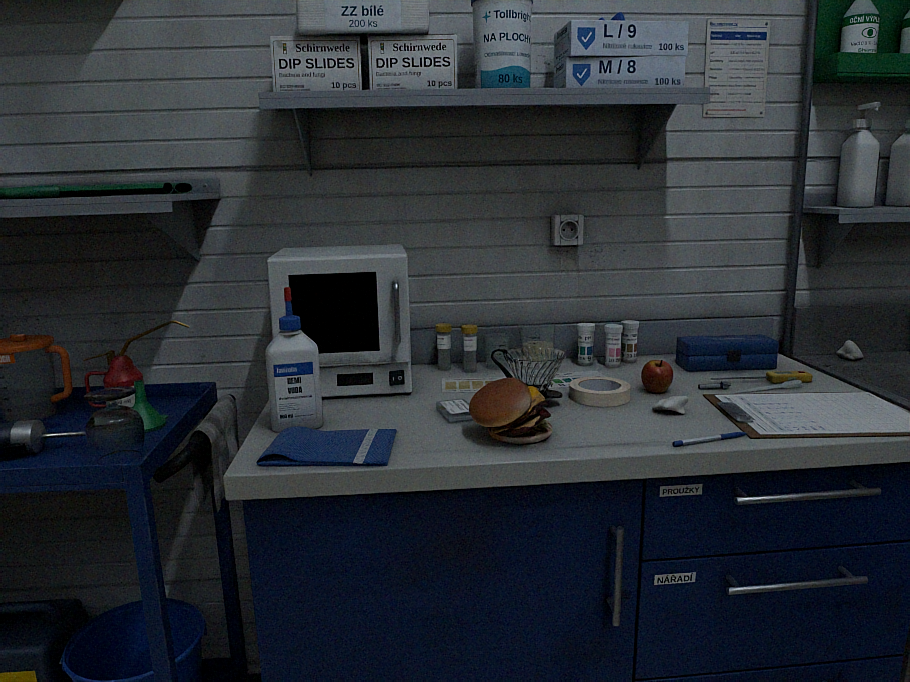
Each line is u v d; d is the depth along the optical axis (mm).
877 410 1159
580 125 1493
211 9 1384
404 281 1249
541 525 1055
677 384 1355
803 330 1616
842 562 1114
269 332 1543
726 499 1070
